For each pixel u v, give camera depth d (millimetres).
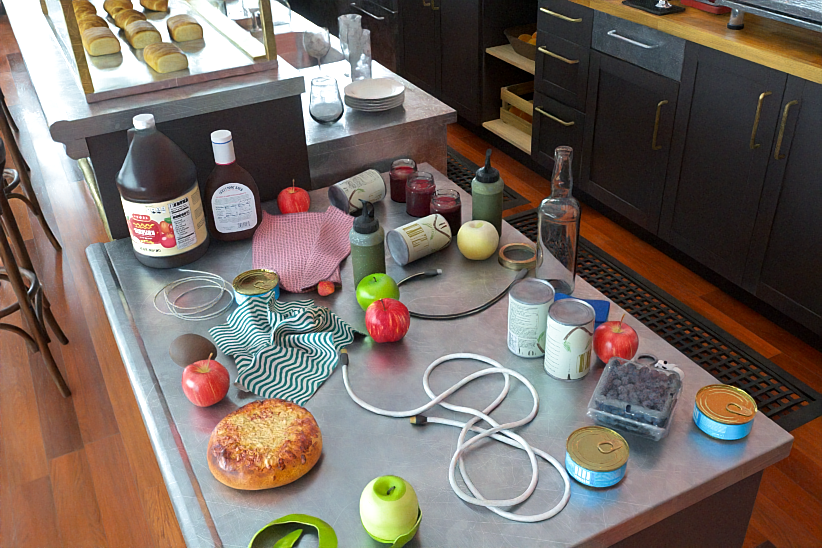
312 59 2735
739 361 2547
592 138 3217
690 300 2859
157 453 1189
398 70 4638
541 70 3399
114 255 1683
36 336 2415
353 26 2221
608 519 1052
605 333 1290
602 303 1422
